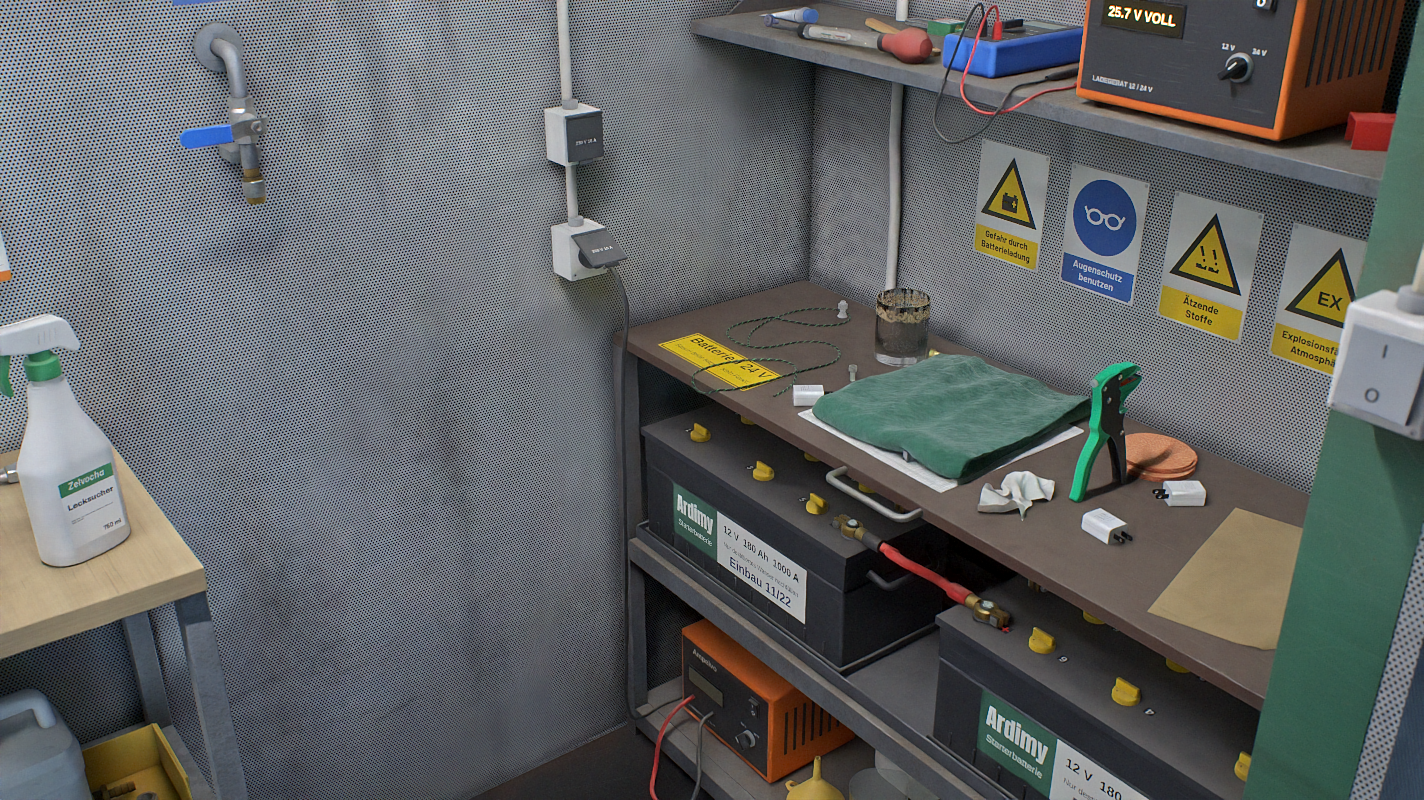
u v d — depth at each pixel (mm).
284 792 2100
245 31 1655
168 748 1739
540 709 2378
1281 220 1629
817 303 2276
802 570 1953
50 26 1522
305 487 1932
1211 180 1692
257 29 1663
